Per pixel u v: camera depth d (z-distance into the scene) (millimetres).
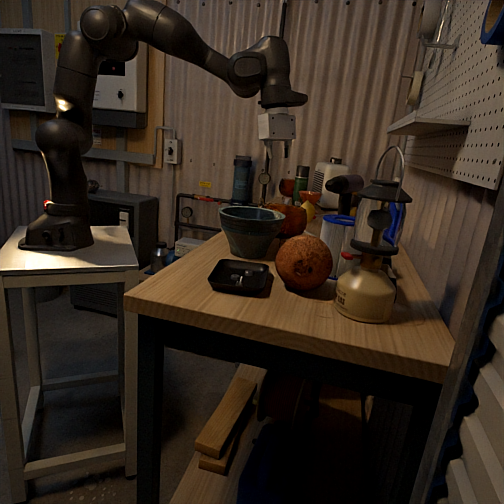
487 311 451
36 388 1515
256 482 905
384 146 1917
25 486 1175
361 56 1855
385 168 1937
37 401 1449
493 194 610
